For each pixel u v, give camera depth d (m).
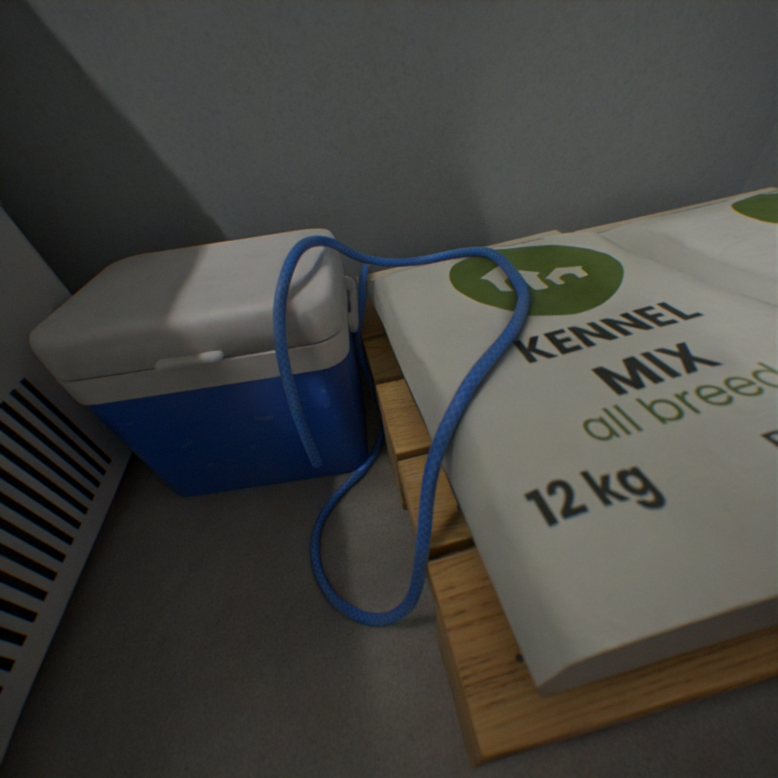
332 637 0.403
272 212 0.600
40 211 0.540
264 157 0.550
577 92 0.581
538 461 0.237
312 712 0.359
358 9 0.472
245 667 0.393
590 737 0.326
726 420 0.237
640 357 0.290
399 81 0.525
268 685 0.379
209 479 0.535
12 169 0.505
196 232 0.597
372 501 0.522
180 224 0.585
